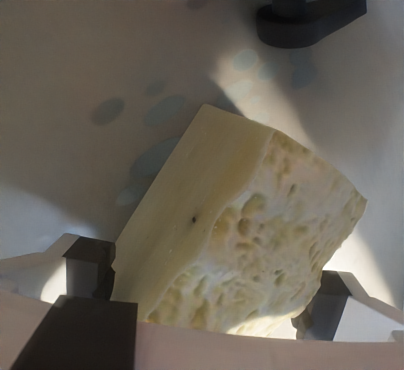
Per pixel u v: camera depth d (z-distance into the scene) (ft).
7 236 0.373
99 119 0.367
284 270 0.248
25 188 0.365
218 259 0.234
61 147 0.364
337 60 0.422
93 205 0.392
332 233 0.259
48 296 0.261
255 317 0.257
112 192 0.394
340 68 0.426
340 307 0.277
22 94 0.336
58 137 0.360
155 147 0.391
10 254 0.380
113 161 0.385
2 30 0.309
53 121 0.354
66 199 0.382
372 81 0.445
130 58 0.357
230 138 0.283
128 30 0.347
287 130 0.431
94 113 0.364
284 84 0.412
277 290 0.252
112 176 0.389
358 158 0.474
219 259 0.234
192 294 0.245
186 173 0.325
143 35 0.353
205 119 0.355
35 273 0.246
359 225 0.511
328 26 0.343
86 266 0.273
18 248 0.381
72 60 0.341
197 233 0.251
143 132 0.384
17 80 0.330
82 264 0.273
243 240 0.237
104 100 0.363
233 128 0.287
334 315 0.278
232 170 0.254
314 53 0.411
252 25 0.381
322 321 0.280
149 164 0.395
